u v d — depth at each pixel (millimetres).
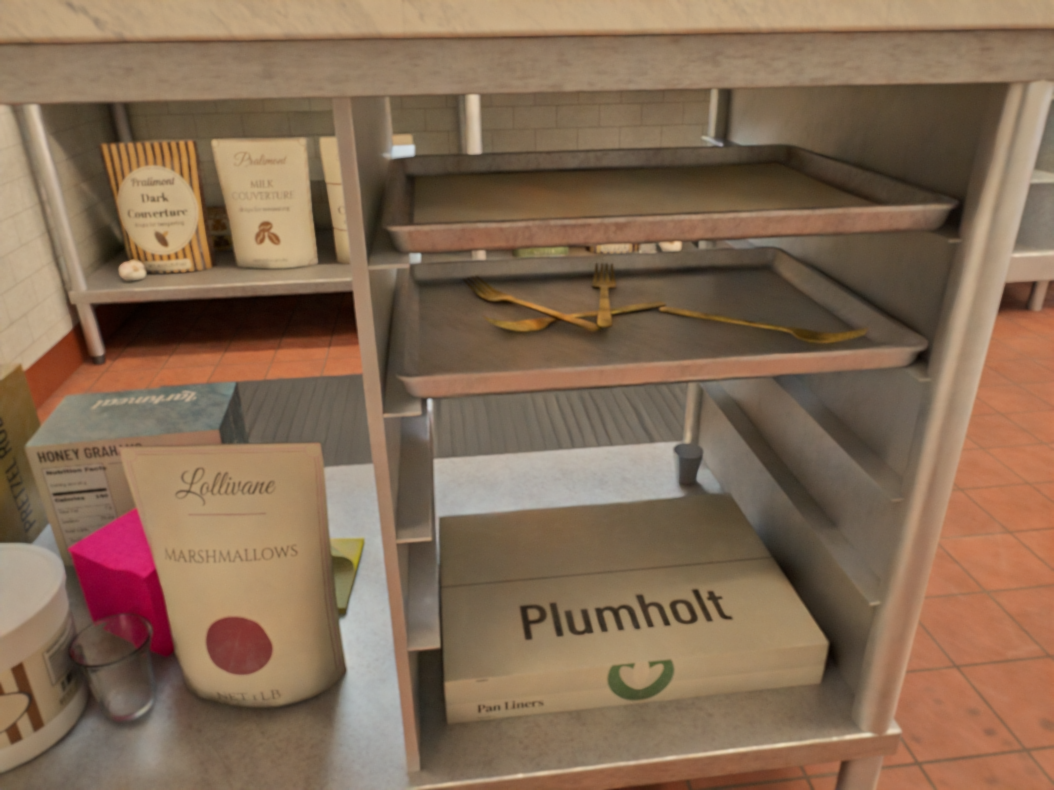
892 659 787
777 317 806
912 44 535
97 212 2453
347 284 2258
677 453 1290
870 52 533
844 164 794
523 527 1072
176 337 2465
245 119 2655
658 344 743
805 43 526
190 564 810
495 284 917
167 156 2237
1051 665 1186
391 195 675
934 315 694
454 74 506
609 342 749
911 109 708
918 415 699
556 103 2759
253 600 815
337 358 2297
